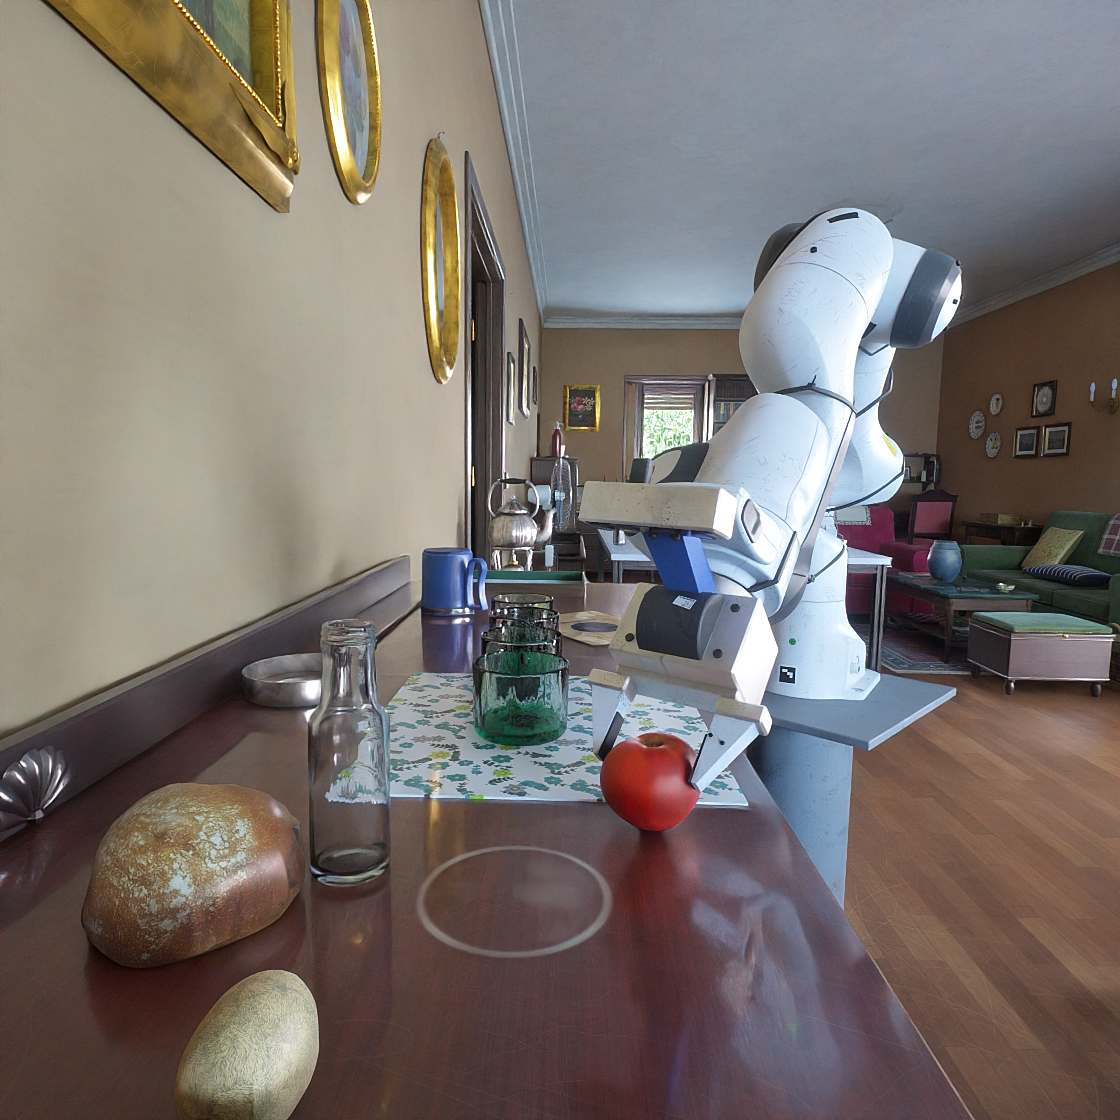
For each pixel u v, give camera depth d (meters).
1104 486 5.779
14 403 0.478
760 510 0.482
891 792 2.640
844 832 1.094
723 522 0.401
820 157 4.146
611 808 0.458
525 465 5.855
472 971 0.326
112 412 0.581
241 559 0.813
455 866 0.413
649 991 0.315
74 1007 0.301
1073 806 2.544
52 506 0.515
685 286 6.961
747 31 2.989
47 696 0.513
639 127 3.818
